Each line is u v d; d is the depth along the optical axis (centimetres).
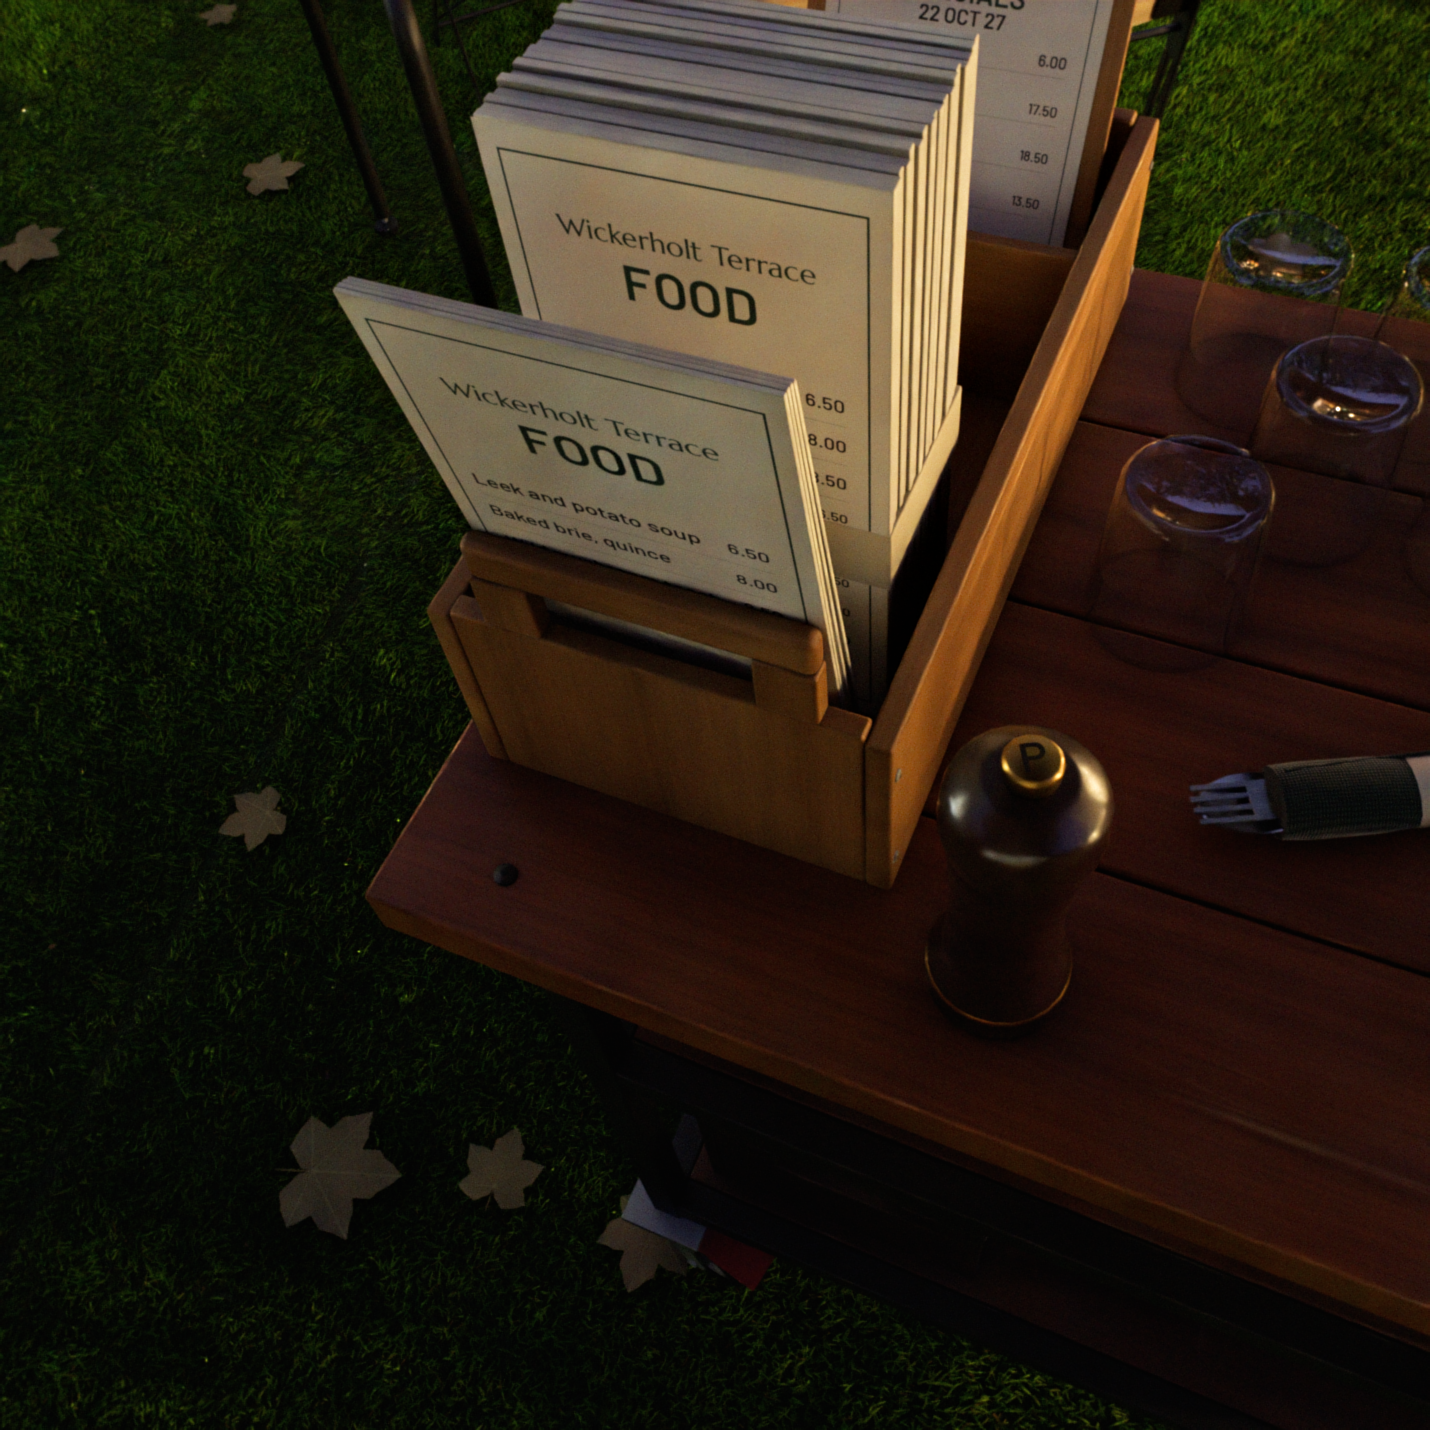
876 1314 124.4
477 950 65.2
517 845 66.5
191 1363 126.4
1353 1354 74.0
